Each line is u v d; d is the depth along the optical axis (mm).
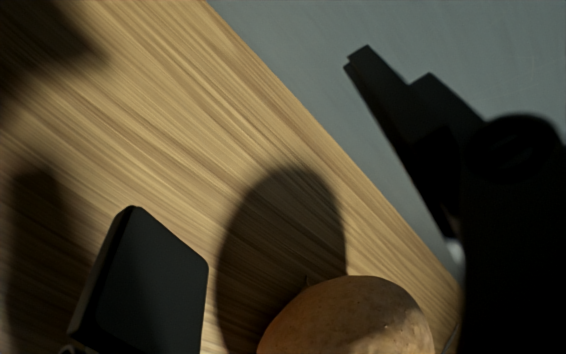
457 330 471
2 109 116
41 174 128
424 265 377
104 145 149
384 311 168
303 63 201
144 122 163
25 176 123
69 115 137
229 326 195
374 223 303
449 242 53
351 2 150
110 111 151
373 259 302
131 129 159
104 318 61
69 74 137
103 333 59
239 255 203
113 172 152
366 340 155
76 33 138
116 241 77
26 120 124
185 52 179
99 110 147
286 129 231
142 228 85
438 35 146
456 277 435
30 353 118
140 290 73
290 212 232
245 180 207
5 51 116
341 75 197
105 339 60
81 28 139
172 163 174
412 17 144
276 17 177
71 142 138
